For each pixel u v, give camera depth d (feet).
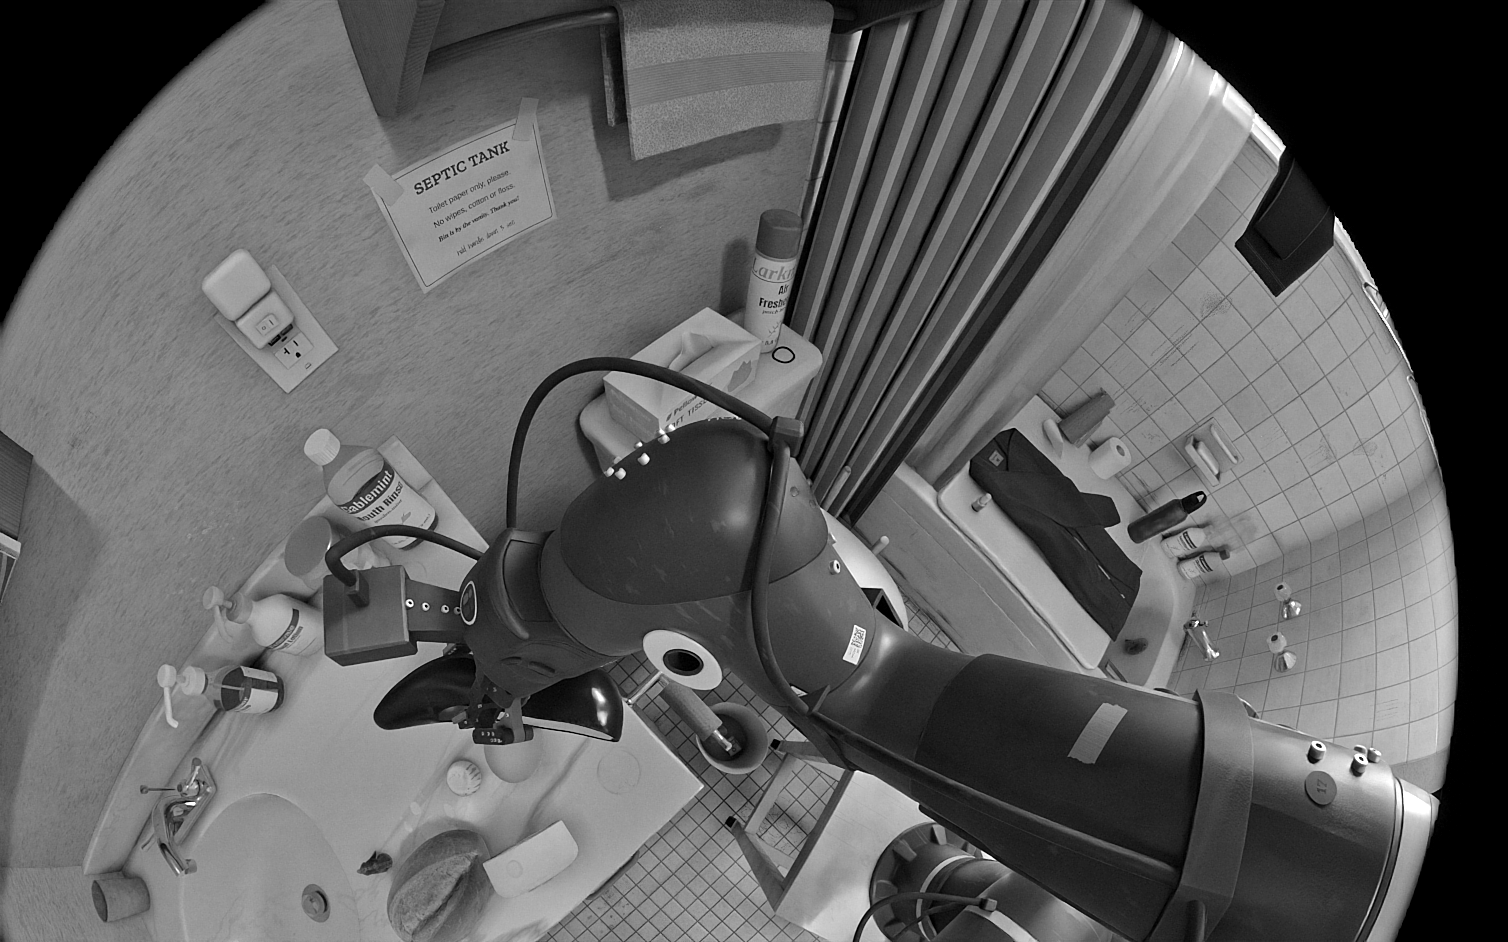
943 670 0.634
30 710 0.559
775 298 1.907
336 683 1.538
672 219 1.596
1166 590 3.528
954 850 1.811
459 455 1.862
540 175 1.066
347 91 0.460
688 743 4.222
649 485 0.533
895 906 1.850
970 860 1.602
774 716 4.309
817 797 4.140
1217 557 2.970
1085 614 3.226
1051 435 3.502
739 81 0.925
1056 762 0.407
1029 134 0.893
